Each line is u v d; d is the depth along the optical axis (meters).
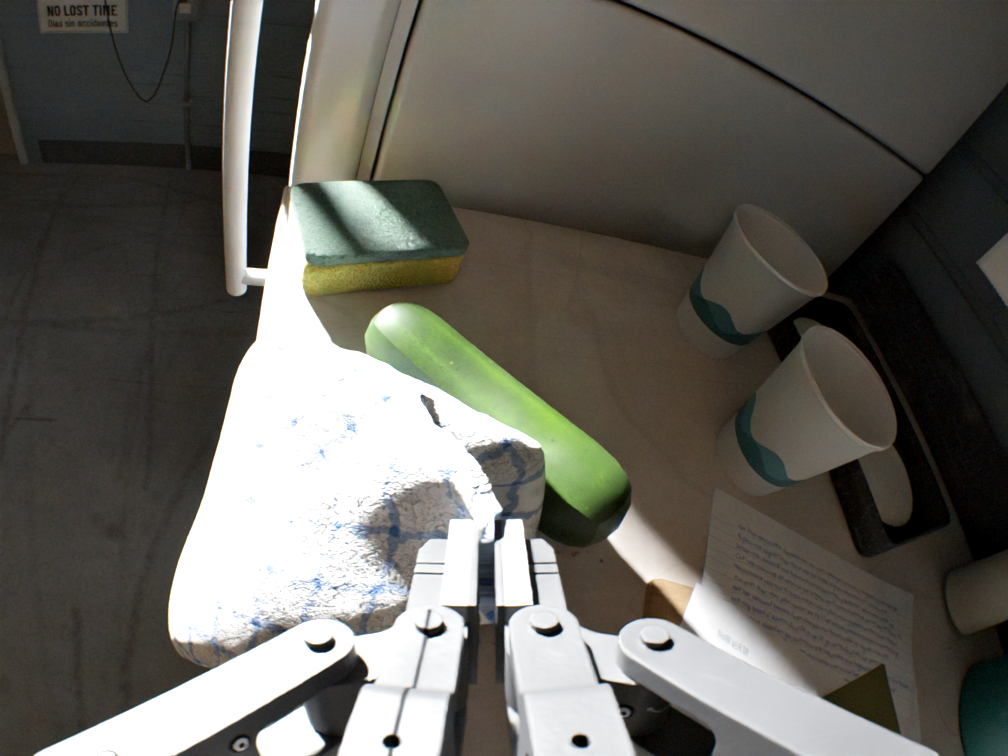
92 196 1.354
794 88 0.348
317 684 0.071
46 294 1.124
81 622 0.771
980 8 0.254
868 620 0.270
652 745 0.074
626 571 0.248
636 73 0.327
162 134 1.419
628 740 0.053
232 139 0.360
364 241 0.275
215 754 0.055
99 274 1.219
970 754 0.222
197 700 0.061
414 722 0.057
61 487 0.899
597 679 0.076
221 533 0.200
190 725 0.056
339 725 0.076
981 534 0.350
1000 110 0.341
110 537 0.891
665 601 0.239
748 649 0.234
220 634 0.152
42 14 0.960
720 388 0.352
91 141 1.355
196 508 0.999
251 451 0.218
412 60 0.303
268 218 1.536
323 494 0.149
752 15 0.286
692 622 0.235
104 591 0.826
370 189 0.302
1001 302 0.365
